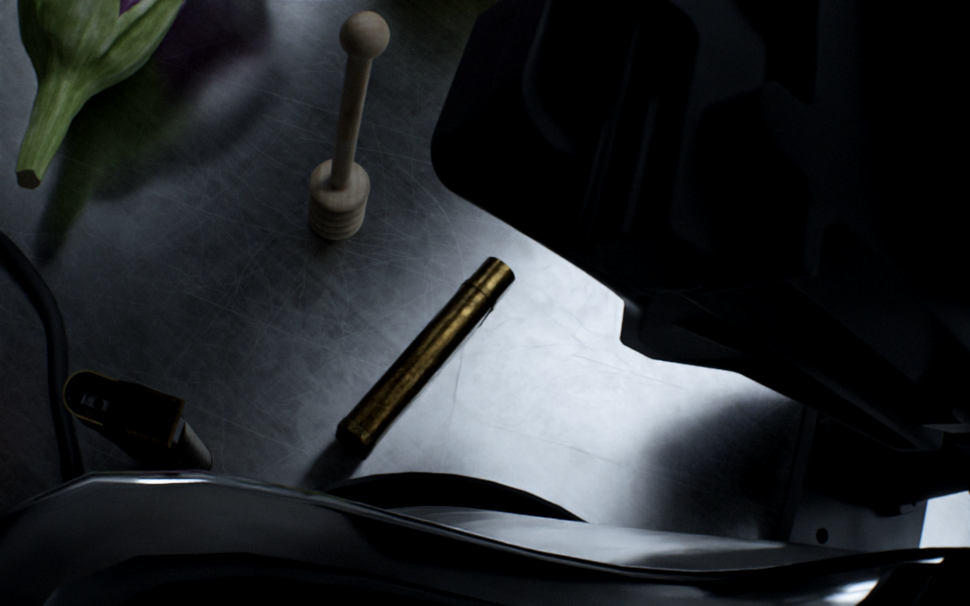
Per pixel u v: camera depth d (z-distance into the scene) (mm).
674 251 52
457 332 236
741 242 54
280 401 245
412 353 230
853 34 60
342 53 297
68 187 250
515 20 65
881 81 61
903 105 62
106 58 234
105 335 237
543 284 282
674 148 52
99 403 168
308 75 290
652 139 54
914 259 60
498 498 230
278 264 261
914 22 59
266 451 238
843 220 53
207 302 250
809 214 50
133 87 270
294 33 295
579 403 270
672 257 53
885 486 253
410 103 296
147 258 250
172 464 197
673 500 265
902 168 61
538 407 266
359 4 308
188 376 240
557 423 265
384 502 225
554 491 257
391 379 226
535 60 60
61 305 236
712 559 55
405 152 288
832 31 57
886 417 102
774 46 59
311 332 256
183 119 271
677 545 65
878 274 58
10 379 223
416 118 294
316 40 296
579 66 63
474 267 278
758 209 54
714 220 52
